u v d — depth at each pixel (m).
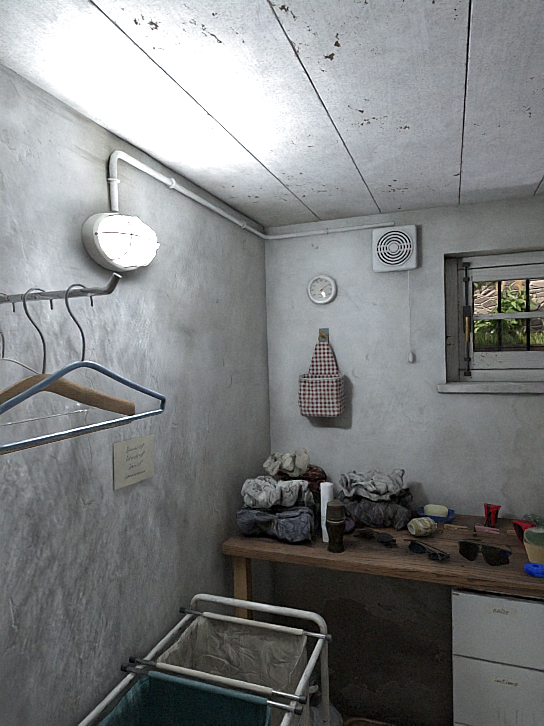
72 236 0.953
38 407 0.870
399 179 1.416
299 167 1.303
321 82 0.886
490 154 1.243
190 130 1.068
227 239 1.619
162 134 1.084
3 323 0.803
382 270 1.759
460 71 0.863
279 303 1.938
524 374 1.732
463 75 0.876
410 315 1.763
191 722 1.014
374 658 1.861
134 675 1.061
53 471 0.901
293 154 1.215
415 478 1.781
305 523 1.487
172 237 1.297
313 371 1.879
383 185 1.465
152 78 0.861
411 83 0.898
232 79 0.871
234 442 1.650
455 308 1.804
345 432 1.865
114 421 0.724
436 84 0.904
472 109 1.001
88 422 0.989
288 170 1.323
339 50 0.792
